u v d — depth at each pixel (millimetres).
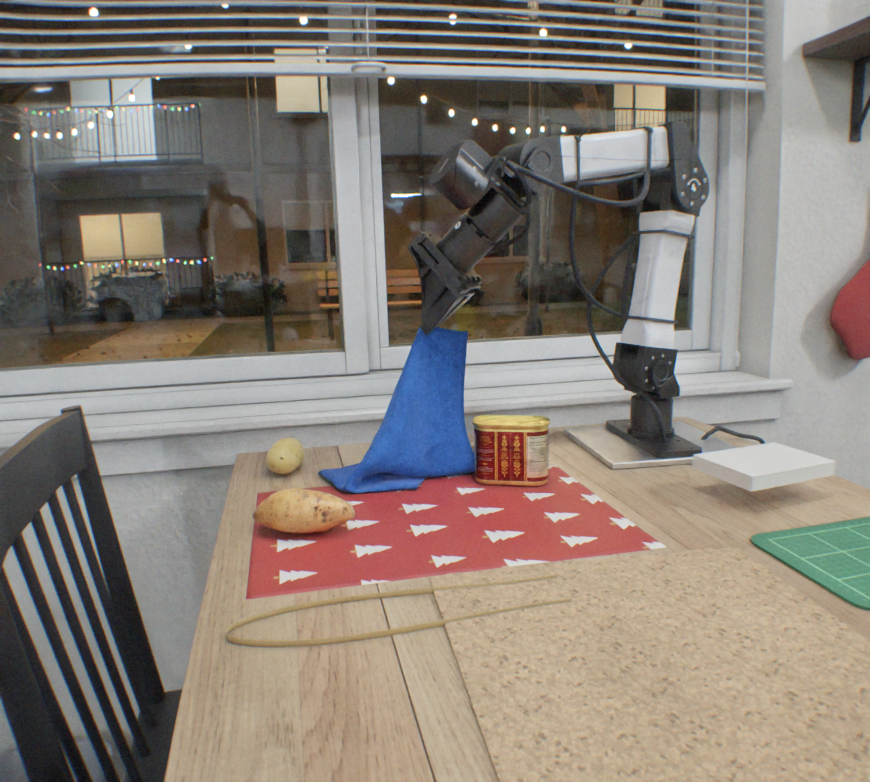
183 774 406
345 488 893
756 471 793
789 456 845
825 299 1326
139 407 1194
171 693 968
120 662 1174
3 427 1104
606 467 978
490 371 1317
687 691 471
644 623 562
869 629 536
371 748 429
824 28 1215
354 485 899
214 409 1198
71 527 1112
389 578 658
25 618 1124
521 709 459
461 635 552
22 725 536
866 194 1301
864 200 1303
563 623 566
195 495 1145
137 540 1139
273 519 753
